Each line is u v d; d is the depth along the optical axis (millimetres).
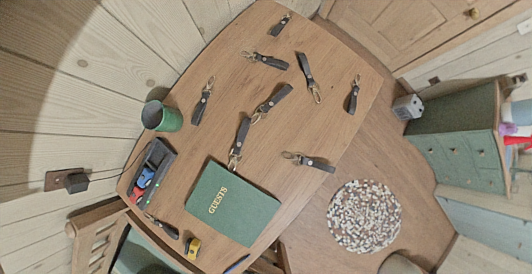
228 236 394
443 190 1022
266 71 430
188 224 415
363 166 1163
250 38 435
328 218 1144
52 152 166
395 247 1127
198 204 398
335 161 421
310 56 432
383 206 1142
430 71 813
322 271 1128
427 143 933
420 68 879
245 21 437
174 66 403
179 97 429
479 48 343
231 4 397
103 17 145
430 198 1143
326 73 430
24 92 77
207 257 411
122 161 425
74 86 167
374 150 1167
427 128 895
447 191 967
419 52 783
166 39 309
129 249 583
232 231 395
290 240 1144
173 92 430
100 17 140
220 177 401
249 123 397
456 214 897
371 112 1179
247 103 427
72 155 223
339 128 424
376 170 1161
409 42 797
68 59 131
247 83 429
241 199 398
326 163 421
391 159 1163
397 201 1142
